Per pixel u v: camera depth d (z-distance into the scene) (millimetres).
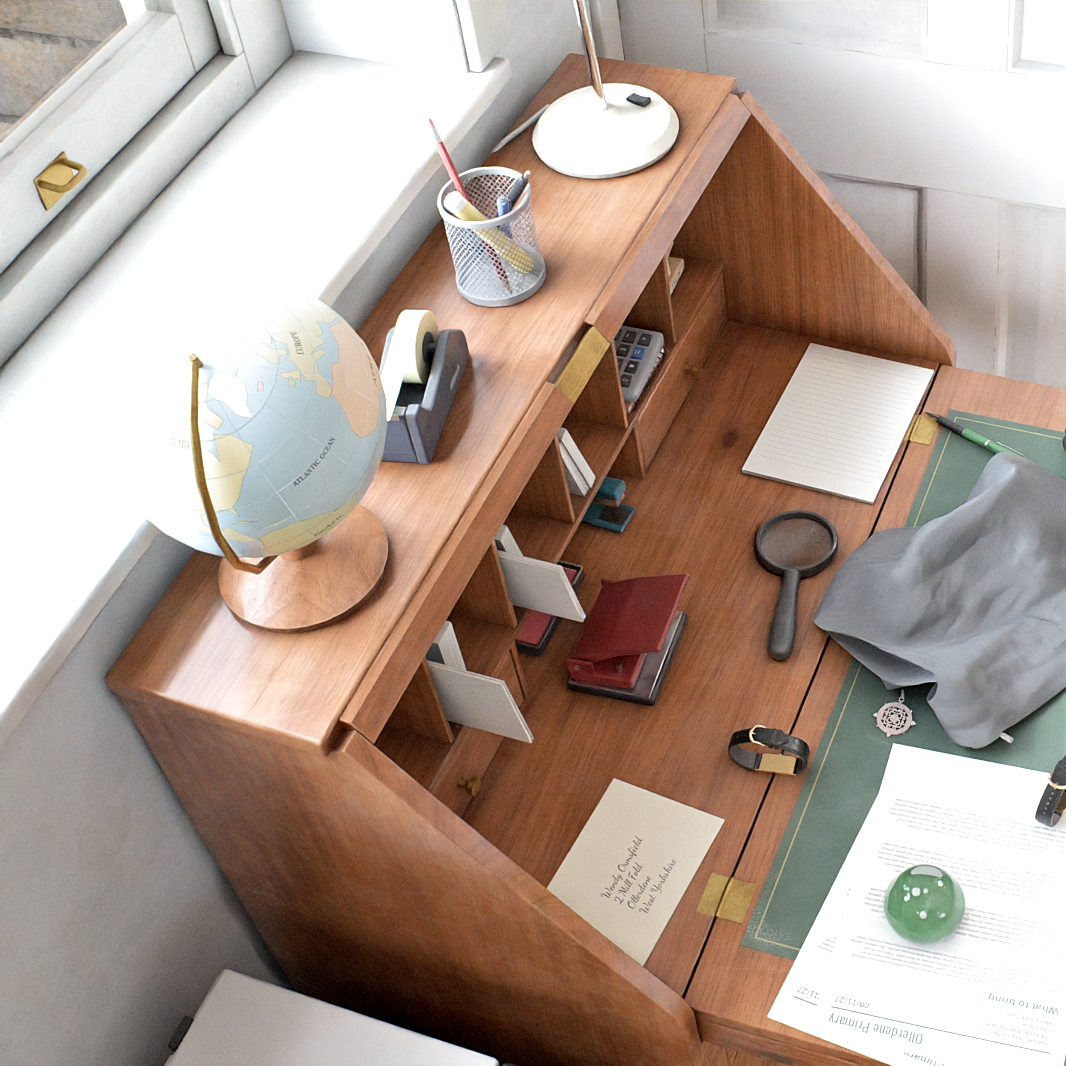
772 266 1919
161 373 1104
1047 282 2107
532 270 1523
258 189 1534
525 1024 1487
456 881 1307
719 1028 1415
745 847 1513
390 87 1645
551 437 1442
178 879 1432
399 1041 1346
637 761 1576
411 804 1238
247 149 1578
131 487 1131
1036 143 1959
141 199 1511
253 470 1109
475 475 1380
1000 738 1592
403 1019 1580
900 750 1582
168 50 1535
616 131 1669
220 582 1290
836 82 1969
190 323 1119
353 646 1259
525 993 1433
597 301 1534
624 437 1746
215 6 1569
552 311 1520
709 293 1916
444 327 1507
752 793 1551
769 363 1950
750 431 1875
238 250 1472
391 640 1267
